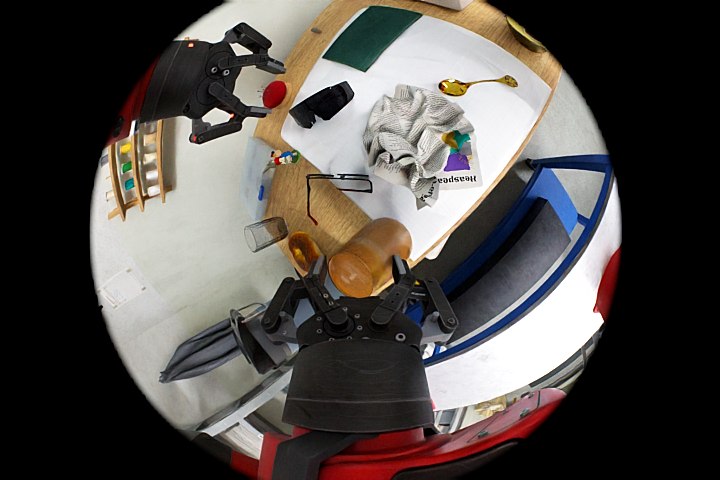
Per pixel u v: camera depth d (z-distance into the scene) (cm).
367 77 20.2
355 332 9.8
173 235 38.9
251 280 108.3
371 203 28.0
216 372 51.7
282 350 16.6
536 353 16.0
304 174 33.9
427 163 20.8
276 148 36.4
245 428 23.1
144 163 13.9
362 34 15.6
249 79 26.7
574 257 11.3
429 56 13.8
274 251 119.6
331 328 10.0
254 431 22.7
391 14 10.6
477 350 26.0
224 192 51.4
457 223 21.7
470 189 19.1
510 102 10.9
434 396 38.2
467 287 64.9
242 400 47.6
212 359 50.6
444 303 11.4
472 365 27.4
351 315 11.1
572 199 35.5
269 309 11.0
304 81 26.0
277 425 45.5
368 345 6.4
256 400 35.4
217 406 34.2
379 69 18.6
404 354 6.3
